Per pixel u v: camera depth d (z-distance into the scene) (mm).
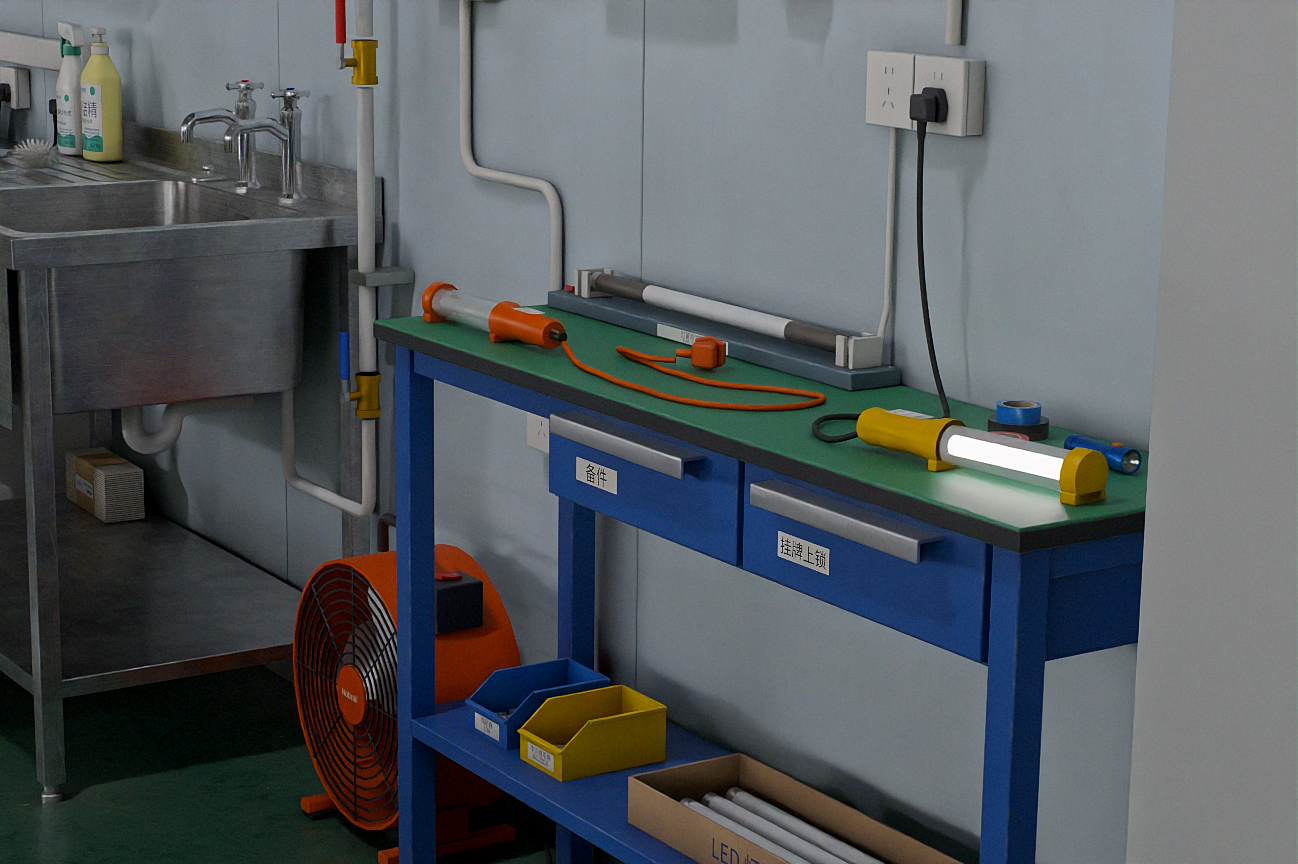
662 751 3338
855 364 2996
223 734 4323
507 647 3718
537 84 3665
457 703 3561
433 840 3553
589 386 2988
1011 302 2853
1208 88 2121
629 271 3512
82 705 4464
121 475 4910
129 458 5162
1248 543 2138
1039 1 2763
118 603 4380
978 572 2443
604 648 3675
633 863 3039
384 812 3875
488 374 3166
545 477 3765
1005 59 2819
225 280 4017
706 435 2773
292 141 4230
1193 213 2151
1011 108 2819
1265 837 2158
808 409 2874
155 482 5058
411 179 4018
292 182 4244
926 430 2584
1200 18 2121
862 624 3150
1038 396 2832
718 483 2801
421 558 3457
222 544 4808
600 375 3034
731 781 3196
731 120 3270
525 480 3816
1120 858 2800
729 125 3275
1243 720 2165
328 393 4353
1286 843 2138
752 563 2762
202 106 4669
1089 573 2501
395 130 4046
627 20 3449
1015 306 2848
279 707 4467
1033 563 2401
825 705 3234
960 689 3002
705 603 3441
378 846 3834
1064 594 2488
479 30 3788
